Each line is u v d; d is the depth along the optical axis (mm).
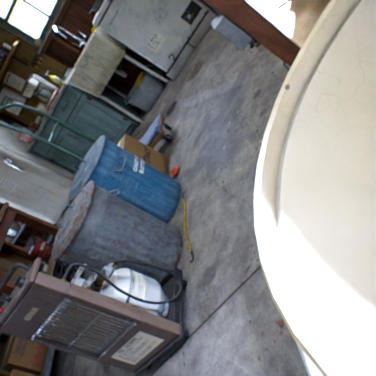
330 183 196
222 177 2331
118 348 1900
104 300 1723
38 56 4602
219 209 2191
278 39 1356
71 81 4216
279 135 206
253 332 1544
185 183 2749
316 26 210
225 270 1883
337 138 206
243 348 1551
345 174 199
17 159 4525
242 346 1561
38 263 1653
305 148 203
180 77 4086
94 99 4444
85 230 2071
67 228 2142
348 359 124
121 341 1864
